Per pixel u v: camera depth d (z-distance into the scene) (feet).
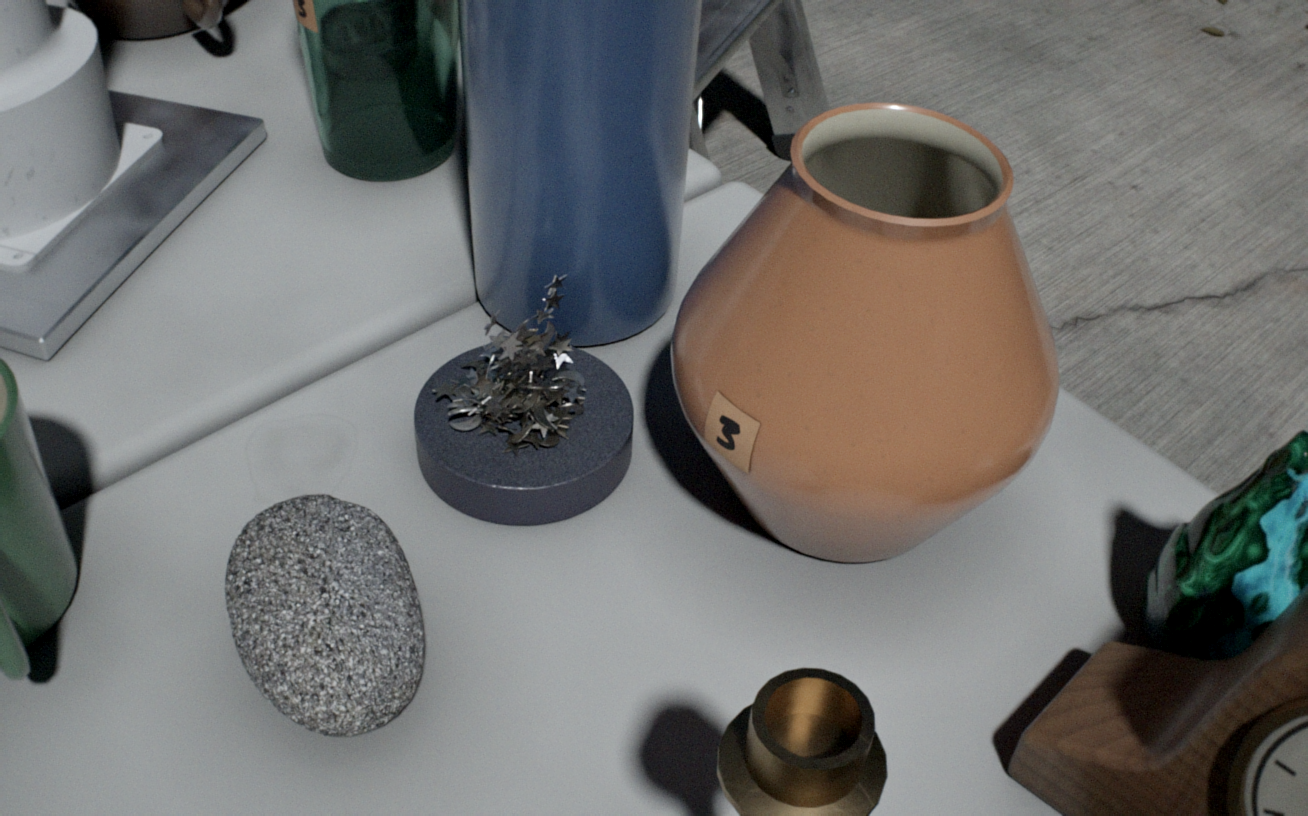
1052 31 8.190
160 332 2.034
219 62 2.646
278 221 2.251
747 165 6.866
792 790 0.981
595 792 1.495
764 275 1.519
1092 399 5.681
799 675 1.019
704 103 7.298
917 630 1.677
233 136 2.358
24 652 1.439
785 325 1.497
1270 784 1.219
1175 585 1.554
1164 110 7.553
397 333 2.086
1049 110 7.451
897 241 1.427
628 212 1.880
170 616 1.643
